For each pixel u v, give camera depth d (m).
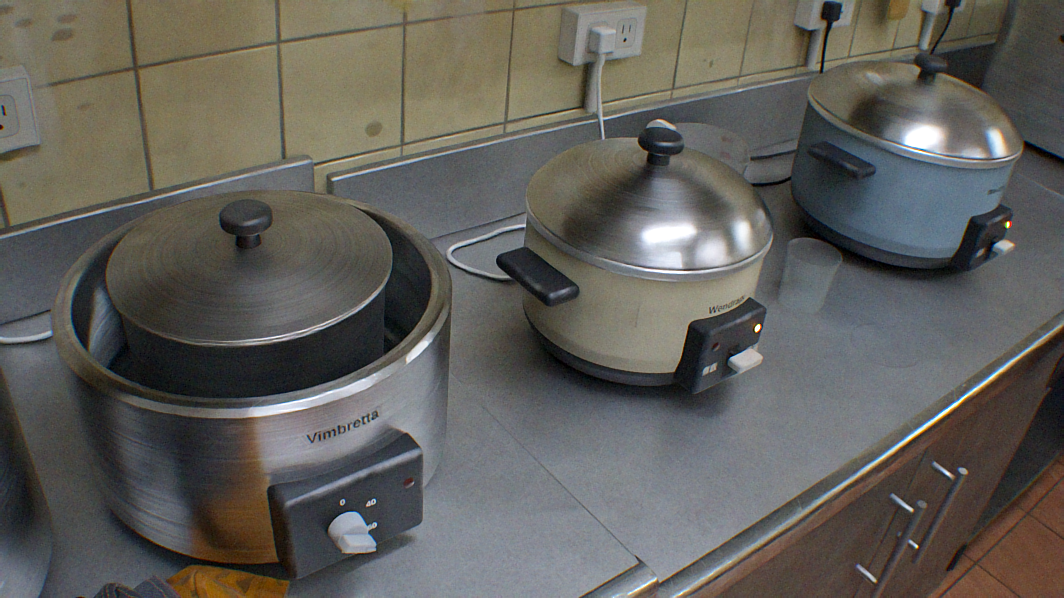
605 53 1.126
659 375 0.884
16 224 0.832
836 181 1.139
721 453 0.852
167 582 0.595
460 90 1.090
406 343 0.606
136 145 0.873
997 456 1.274
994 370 1.000
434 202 1.113
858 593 1.144
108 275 0.605
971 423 1.060
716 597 0.791
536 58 1.136
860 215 1.128
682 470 0.829
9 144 0.758
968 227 1.106
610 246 0.814
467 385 0.908
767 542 0.766
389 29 0.986
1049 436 1.877
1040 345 1.060
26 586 0.546
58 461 0.698
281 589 0.614
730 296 0.854
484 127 1.146
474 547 0.670
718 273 0.819
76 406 0.590
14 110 0.746
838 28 1.505
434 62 1.046
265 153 0.971
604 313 0.848
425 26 1.013
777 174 1.401
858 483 0.840
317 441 0.568
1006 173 1.092
